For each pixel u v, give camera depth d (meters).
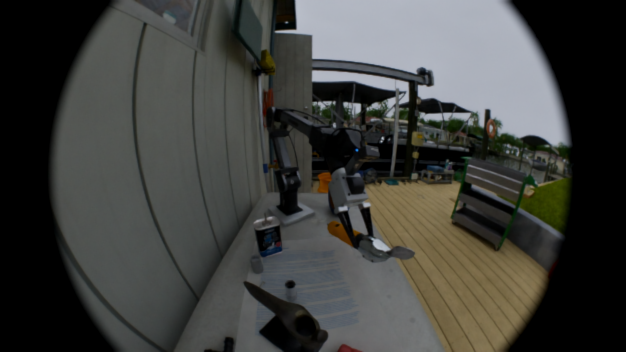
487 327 0.268
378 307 0.257
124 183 0.165
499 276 0.525
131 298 0.119
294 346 0.180
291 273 0.369
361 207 0.380
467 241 1.029
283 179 0.595
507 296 0.343
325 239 0.510
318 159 3.562
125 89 0.139
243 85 0.712
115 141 0.140
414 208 1.805
